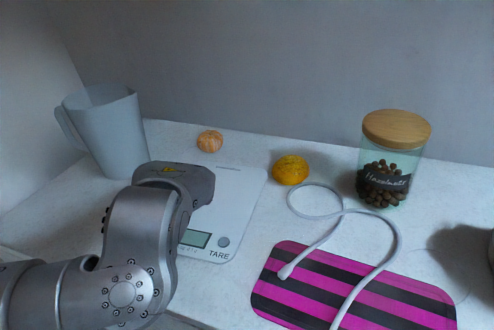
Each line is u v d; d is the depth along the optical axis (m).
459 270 0.395
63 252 0.453
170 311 0.373
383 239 0.442
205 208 0.488
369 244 0.436
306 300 0.369
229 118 0.709
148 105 0.776
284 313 0.357
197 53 0.631
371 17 0.479
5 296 0.176
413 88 0.524
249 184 0.530
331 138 0.646
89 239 0.471
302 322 0.348
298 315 0.355
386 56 0.507
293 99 0.620
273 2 0.517
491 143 0.536
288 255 0.423
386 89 0.541
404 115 0.447
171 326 0.413
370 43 0.504
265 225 0.476
